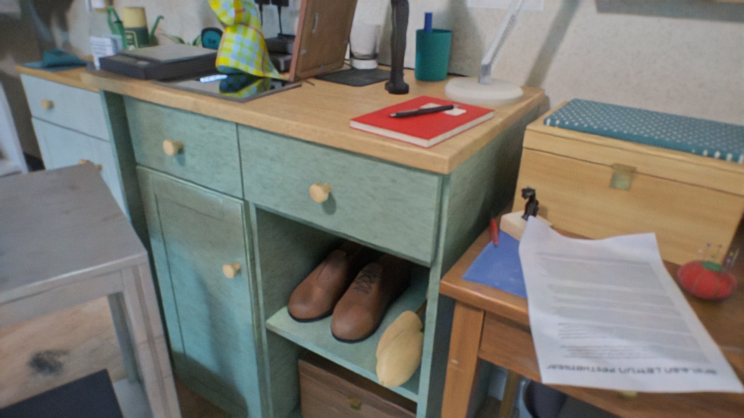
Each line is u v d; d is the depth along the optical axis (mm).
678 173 697
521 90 947
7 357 1537
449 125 750
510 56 1082
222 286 1095
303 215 874
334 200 821
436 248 769
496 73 1112
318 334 1060
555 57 1035
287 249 1092
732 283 644
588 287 680
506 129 890
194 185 1012
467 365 744
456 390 776
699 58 906
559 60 1033
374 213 786
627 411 637
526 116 989
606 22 963
